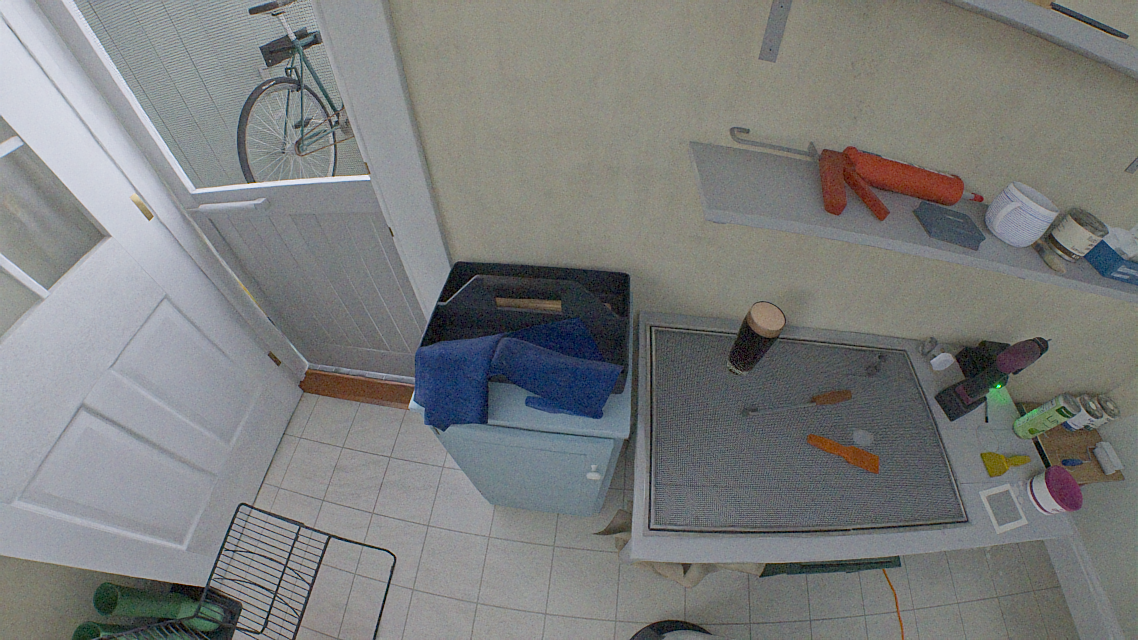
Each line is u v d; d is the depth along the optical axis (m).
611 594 1.140
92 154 0.606
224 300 1.146
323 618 1.037
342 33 0.449
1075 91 0.351
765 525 0.600
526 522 1.288
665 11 0.425
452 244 0.808
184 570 0.904
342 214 0.945
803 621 1.047
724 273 0.791
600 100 0.540
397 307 1.251
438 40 0.478
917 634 0.966
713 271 0.791
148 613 0.797
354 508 1.285
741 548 0.585
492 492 1.089
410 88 0.539
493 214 0.737
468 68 0.512
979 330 0.801
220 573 1.047
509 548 1.231
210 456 1.056
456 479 1.377
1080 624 0.856
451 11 0.444
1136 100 0.325
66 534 0.579
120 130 0.688
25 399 0.516
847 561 0.930
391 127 0.576
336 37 0.453
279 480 1.325
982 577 1.046
